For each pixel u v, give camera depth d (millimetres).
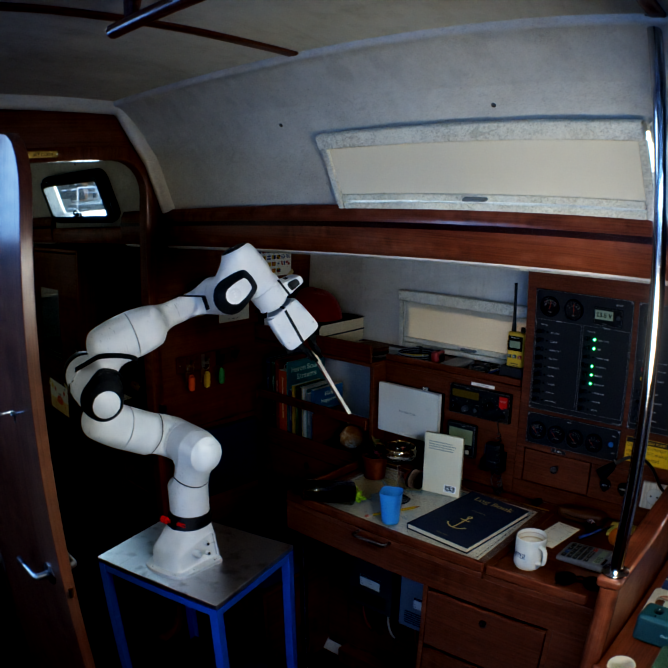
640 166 1133
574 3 920
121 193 2390
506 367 2071
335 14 1116
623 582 1087
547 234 1321
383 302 2586
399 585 2143
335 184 1660
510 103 1243
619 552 1095
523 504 1984
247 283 1598
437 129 1368
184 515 1701
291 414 2620
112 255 2840
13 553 1374
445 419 2200
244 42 1293
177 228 2172
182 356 2385
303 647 2169
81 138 1929
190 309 1654
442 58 1237
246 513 2662
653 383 1026
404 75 1332
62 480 3212
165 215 2218
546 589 1477
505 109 1262
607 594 1095
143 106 1908
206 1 1026
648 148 1098
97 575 2908
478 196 1414
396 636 2250
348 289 2692
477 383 2097
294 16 1133
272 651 2253
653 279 996
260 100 1637
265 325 2590
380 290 2590
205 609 1552
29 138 1788
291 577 1867
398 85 1366
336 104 1513
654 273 993
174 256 2293
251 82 1585
